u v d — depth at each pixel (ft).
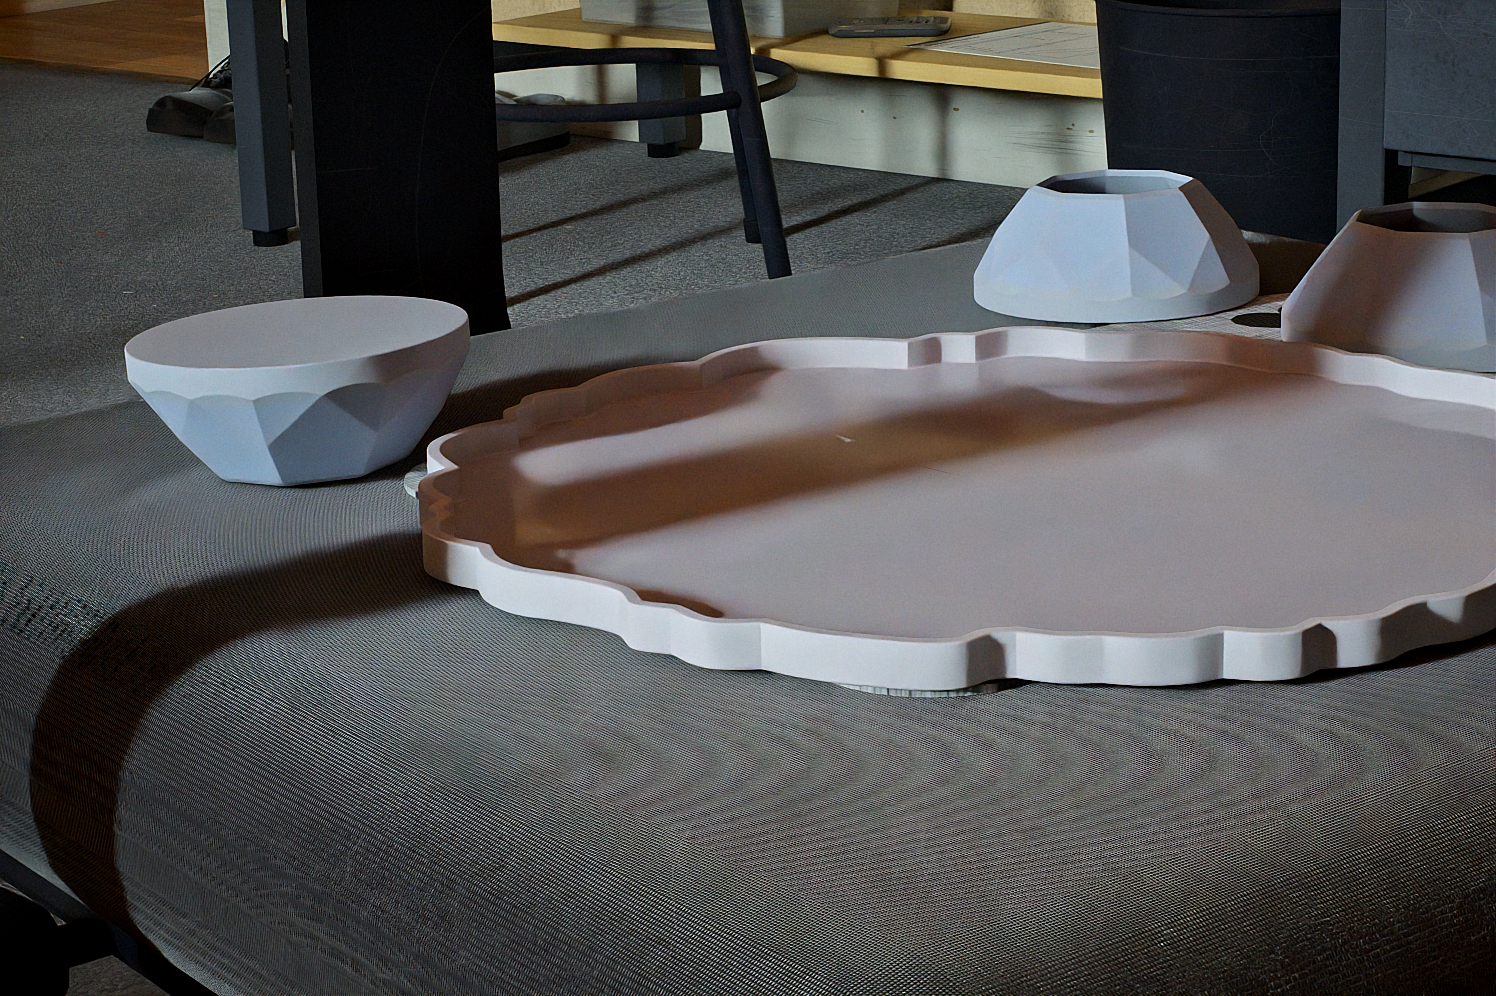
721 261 10.218
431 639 2.085
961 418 2.532
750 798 1.797
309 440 2.395
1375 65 7.766
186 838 2.003
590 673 2.011
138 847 2.054
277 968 1.923
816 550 2.202
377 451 2.432
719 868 1.706
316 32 3.106
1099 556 2.169
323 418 2.380
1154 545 2.189
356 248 3.186
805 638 1.960
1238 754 1.840
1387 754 1.833
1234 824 1.738
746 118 9.435
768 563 2.177
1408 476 2.333
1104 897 1.654
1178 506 2.278
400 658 2.050
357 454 2.421
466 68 3.217
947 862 1.700
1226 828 1.733
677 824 1.763
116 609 2.192
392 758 1.902
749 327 2.921
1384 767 1.813
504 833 1.796
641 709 1.944
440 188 3.230
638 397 2.626
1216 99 8.302
